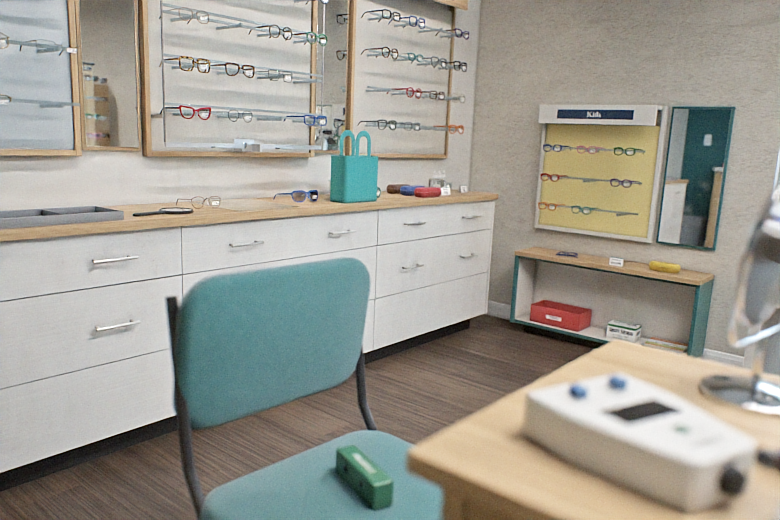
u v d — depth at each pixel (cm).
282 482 119.9
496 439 75.8
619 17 342.7
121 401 211.9
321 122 287.0
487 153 403.9
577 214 368.3
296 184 304.7
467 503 72.8
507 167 396.1
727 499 64.6
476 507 72.0
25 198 215.5
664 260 342.9
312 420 252.6
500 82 392.2
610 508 62.4
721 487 62.5
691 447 63.6
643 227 345.5
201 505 114.9
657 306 346.7
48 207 221.5
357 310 140.6
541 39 372.1
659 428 67.6
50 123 215.5
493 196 364.1
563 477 67.8
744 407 87.0
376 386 289.7
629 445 65.3
